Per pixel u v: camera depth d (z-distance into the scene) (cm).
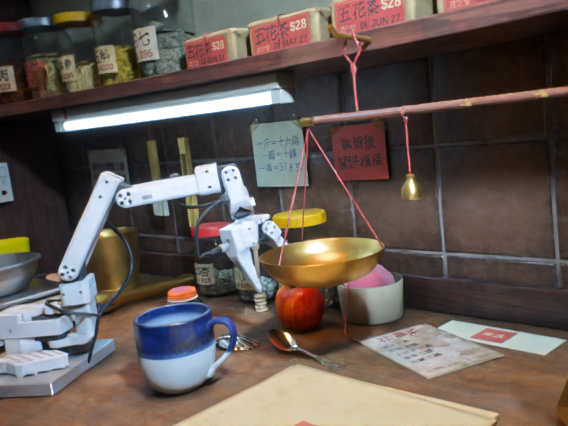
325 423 59.9
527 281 86.9
